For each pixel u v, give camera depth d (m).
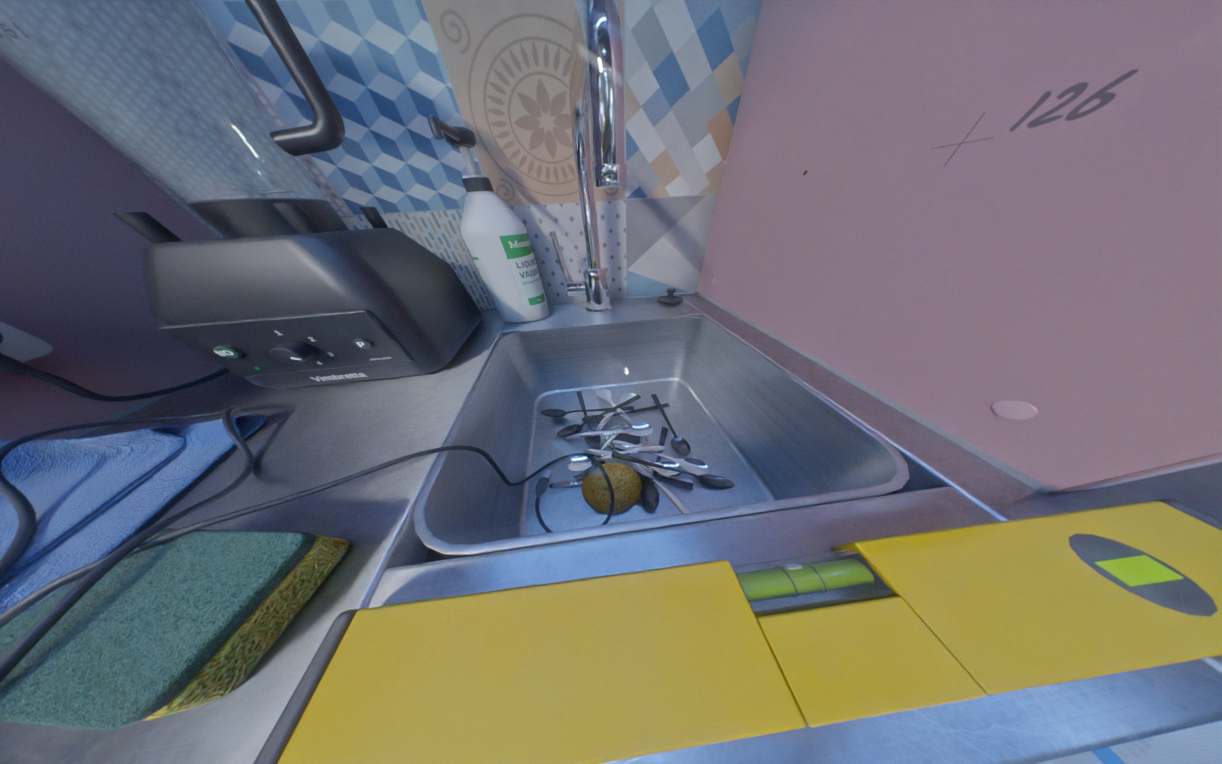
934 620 0.093
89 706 0.082
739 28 0.278
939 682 0.082
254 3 0.156
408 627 0.099
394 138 0.309
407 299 0.253
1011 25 0.133
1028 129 0.134
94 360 0.254
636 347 0.454
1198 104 0.098
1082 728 0.084
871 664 0.085
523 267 0.363
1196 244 0.103
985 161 0.149
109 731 0.094
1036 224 0.136
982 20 0.141
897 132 0.183
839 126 0.218
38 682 0.087
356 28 0.250
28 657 0.092
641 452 0.344
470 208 0.311
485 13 0.252
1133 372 0.119
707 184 0.385
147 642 0.094
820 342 0.273
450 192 0.355
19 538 0.148
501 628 0.098
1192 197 0.102
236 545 0.122
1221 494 0.143
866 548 0.114
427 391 0.272
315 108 0.190
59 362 0.237
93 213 0.268
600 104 0.148
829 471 0.228
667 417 0.420
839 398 0.228
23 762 0.089
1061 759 0.535
